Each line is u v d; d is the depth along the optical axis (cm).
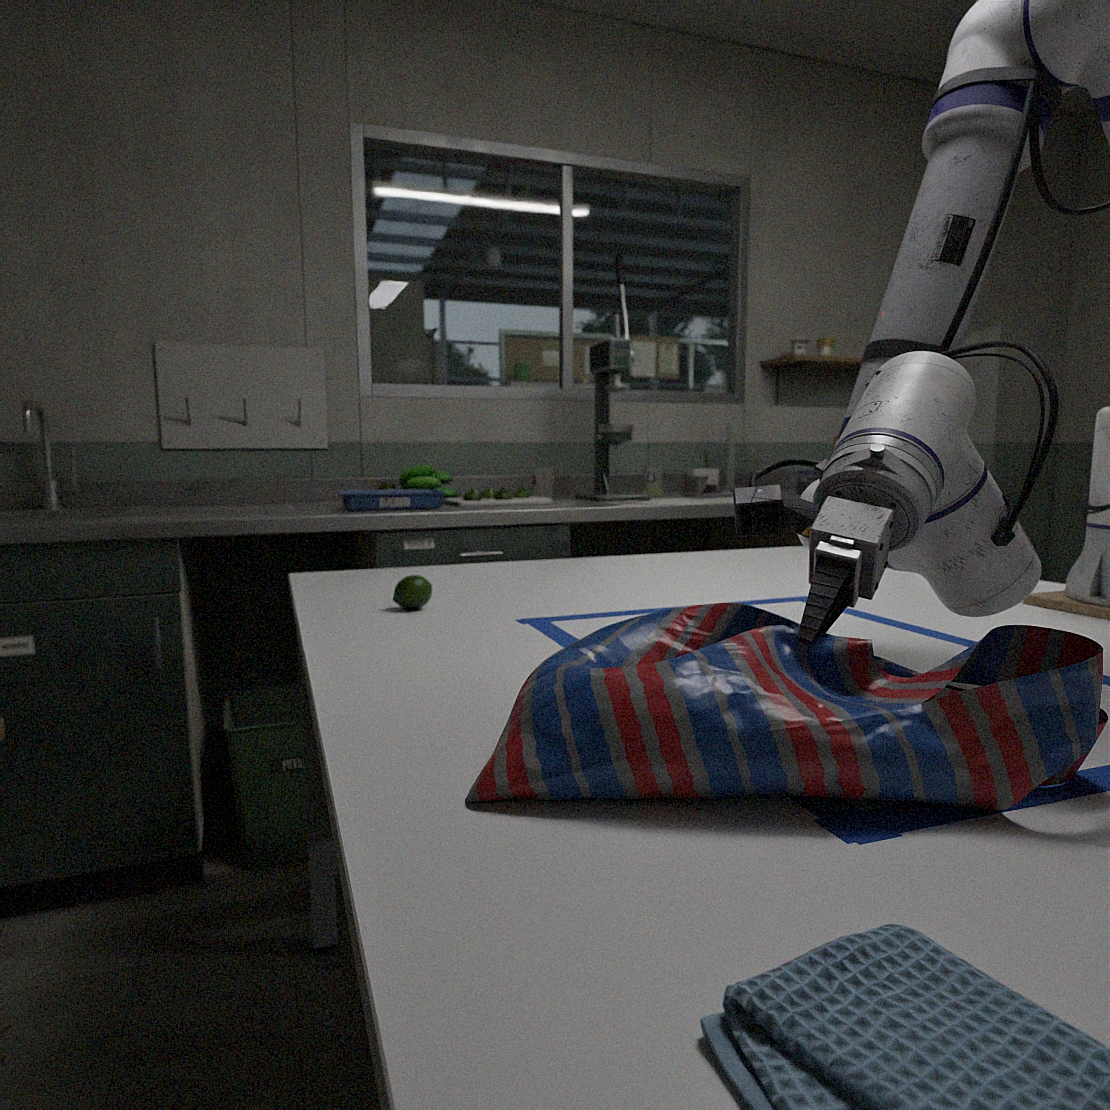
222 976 158.8
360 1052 138.4
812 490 93.6
